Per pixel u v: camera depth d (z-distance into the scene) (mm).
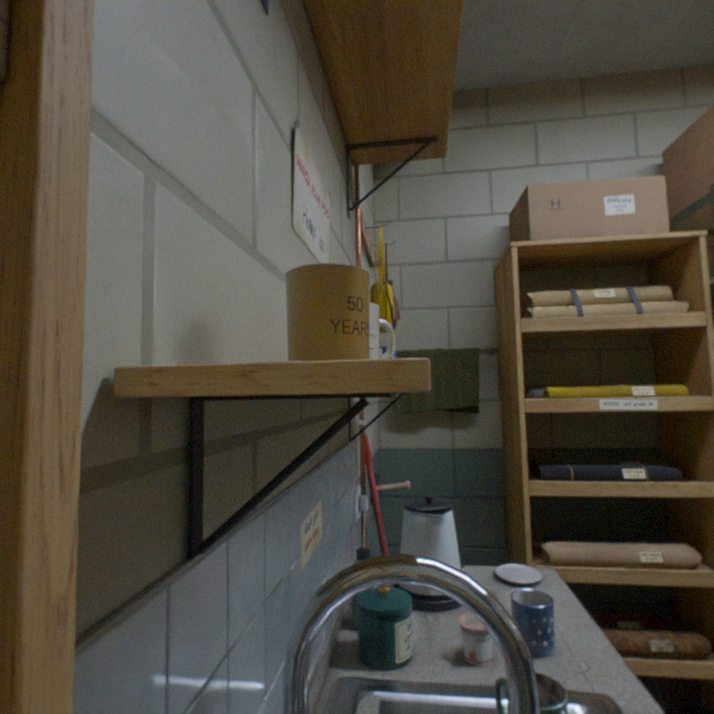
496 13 1837
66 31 202
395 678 804
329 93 1135
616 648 1679
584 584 2046
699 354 1742
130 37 329
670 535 1985
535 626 860
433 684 779
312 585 762
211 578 404
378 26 930
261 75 618
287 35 760
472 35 1948
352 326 403
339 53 1002
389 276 2276
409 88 1122
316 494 815
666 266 1952
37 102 187
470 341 2197
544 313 1838
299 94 832
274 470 623
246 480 524
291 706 384
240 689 456
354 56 1012
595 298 1866
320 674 776
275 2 696
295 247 769
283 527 617
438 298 2235
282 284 689
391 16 906
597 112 2203
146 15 351
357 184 1493
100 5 298
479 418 2164
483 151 2262
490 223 2229
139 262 333
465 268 2229
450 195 2268
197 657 375
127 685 286
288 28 768
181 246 394
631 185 1795
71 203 202
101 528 285
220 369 283
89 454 277
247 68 570
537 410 1747
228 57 509
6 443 176
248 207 557
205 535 421
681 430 1877
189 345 402
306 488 746
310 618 388
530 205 1828
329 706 729
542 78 2227
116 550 298
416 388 266
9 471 175
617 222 1789
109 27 307
